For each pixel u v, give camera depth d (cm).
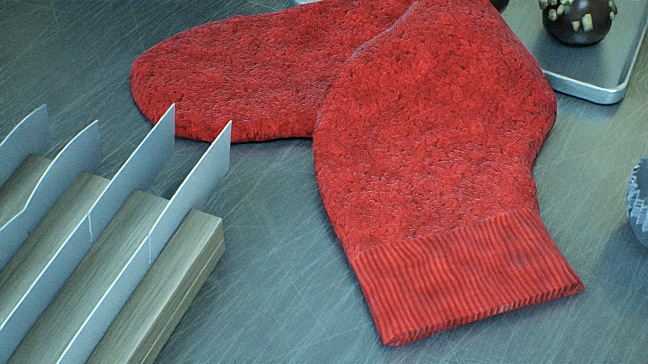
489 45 41.1
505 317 35.6
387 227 37.2
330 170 38.9
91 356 32.4
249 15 47.1
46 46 45.8
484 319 35.6
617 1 47.6
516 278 35.6
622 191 39.6
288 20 45.1
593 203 39.2
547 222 38.5
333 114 39.9
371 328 35.4
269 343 35.0
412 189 38.5
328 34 44.3
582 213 38.8
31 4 48.0
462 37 41.0
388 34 41.4
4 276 34.6
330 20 44.6
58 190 36.9
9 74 44.5
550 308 35.8
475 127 40.3
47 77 44.3
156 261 35.1
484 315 35.0
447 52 40.8
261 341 35.0
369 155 39.5
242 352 34.7
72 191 37.3
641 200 35.9
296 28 44.7
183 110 41.6
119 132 41.9
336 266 37.2
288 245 37.9
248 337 35.1
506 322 35.5
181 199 35.4
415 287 35.4
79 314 33.6
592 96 42.6
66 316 33.5
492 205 37.9
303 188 39.8
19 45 45.9
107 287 34.3
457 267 36.0
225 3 47.7
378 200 38.1
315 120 41.1
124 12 47.4
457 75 40.8
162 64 43.5
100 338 33.0
